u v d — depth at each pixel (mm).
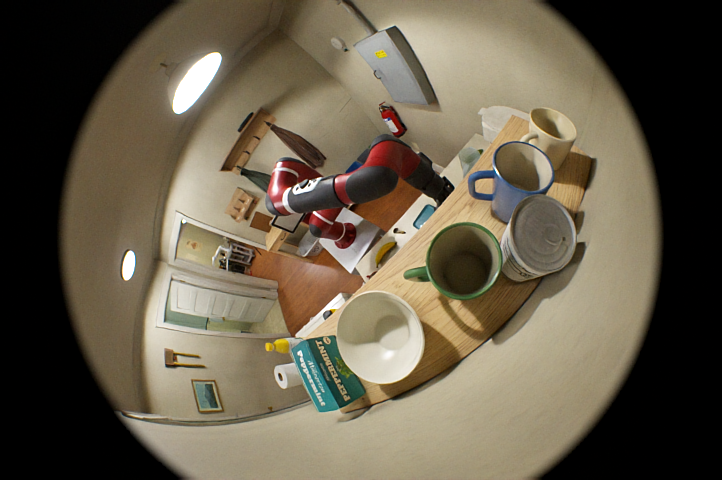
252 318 2874
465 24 200
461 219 244
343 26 523
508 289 170
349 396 199
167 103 359
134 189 442
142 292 836
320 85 1356
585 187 105
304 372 228
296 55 985
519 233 109
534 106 321
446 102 791
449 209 261
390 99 1202
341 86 1460
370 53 647
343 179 354
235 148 1346
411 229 878
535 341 66
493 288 184
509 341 107
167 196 1102
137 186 473
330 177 383
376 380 179
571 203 123
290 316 2595
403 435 70
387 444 64
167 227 1266
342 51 825
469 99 625
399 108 1254
